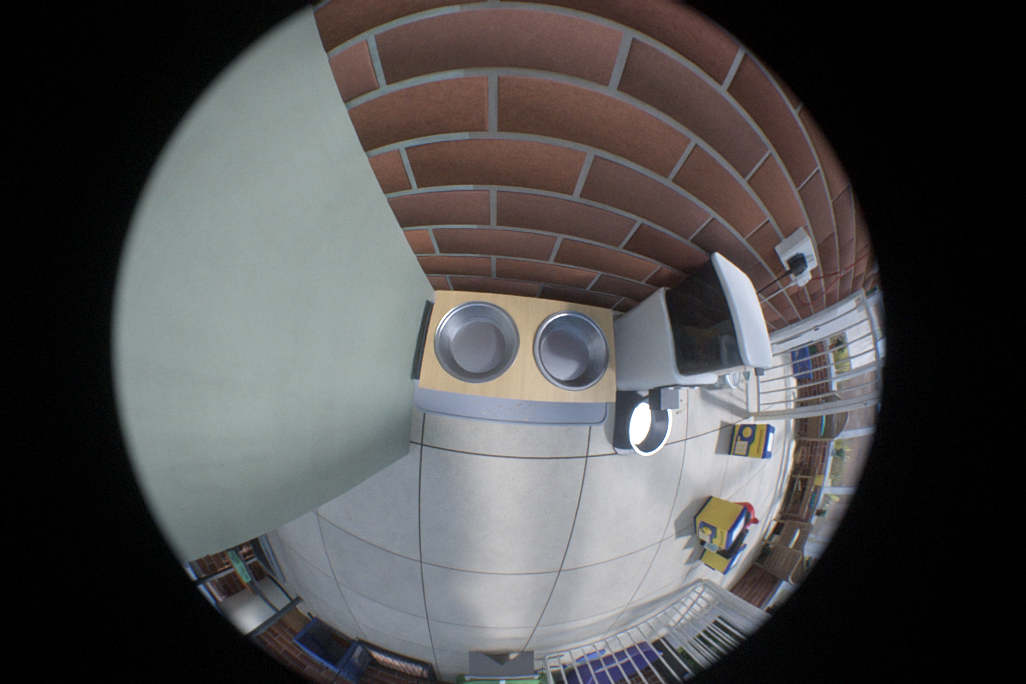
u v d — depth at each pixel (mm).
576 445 387
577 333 398
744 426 300
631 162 124
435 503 342
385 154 137
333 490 137
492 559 292
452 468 371
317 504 104
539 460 379
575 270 349
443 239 301
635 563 248
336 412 171
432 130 117
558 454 382
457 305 367
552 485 360
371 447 238
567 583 250
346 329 190
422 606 199
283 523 51
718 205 106
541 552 299
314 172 80
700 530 214
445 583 253
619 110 70
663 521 294
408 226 267
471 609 210
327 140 70
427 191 206
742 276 142
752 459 290
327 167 91
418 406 407
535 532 321
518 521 332
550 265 349
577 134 112
